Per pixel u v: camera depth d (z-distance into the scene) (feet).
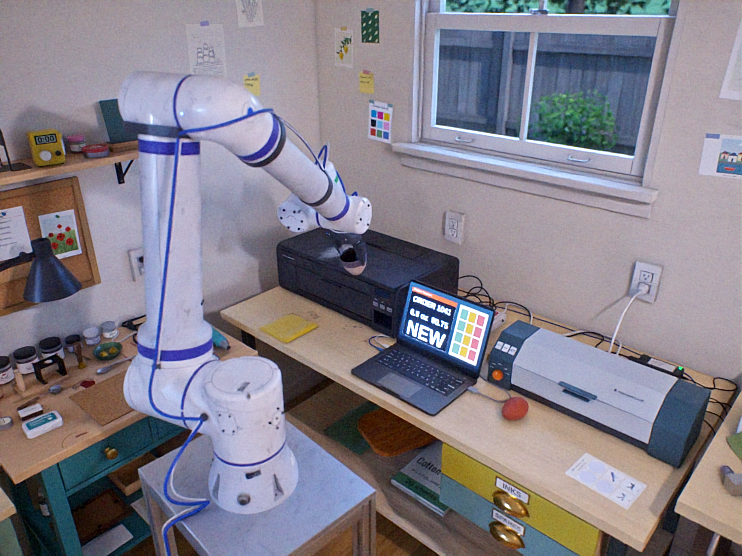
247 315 7.001
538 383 5.356
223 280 8.008
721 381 5.781
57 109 5.888
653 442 4.780
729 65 4.977
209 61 6.942
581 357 5.273
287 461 4.341
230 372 4.117
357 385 5.744
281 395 4.135
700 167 5.363
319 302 7.197
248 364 4.204
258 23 7.283
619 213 5.987
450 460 5.176
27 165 5.534
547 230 6.587
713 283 5.607
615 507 4.380
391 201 8.022
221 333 6.826
